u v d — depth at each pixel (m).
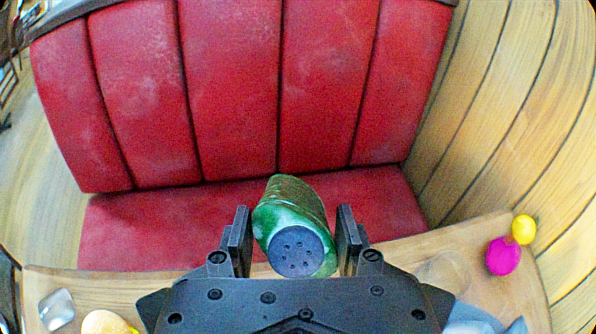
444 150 0.791
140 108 0.629
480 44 0.563
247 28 0.561
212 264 0.127
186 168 0.796
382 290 0.095
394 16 0.595
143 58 0.545
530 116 0.454
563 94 0.341
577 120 0.312
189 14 0.507
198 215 0.799
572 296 0.284
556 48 0.322
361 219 0.839
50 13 0.413
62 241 1.089
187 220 0.783
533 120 0.446
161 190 0.848
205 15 0.518
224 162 0.811
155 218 0.776
